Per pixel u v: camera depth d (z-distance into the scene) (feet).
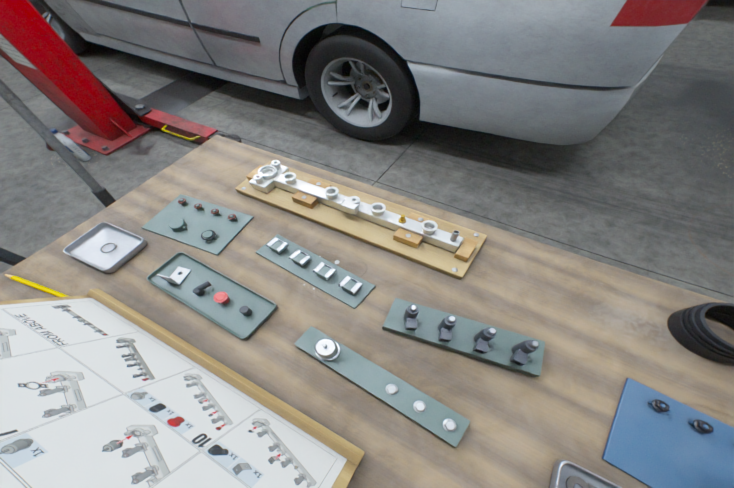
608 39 3.622
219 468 0.896
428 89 4.888
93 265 1.647
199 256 1.709
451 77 4.597
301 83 6.256
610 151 6.102
